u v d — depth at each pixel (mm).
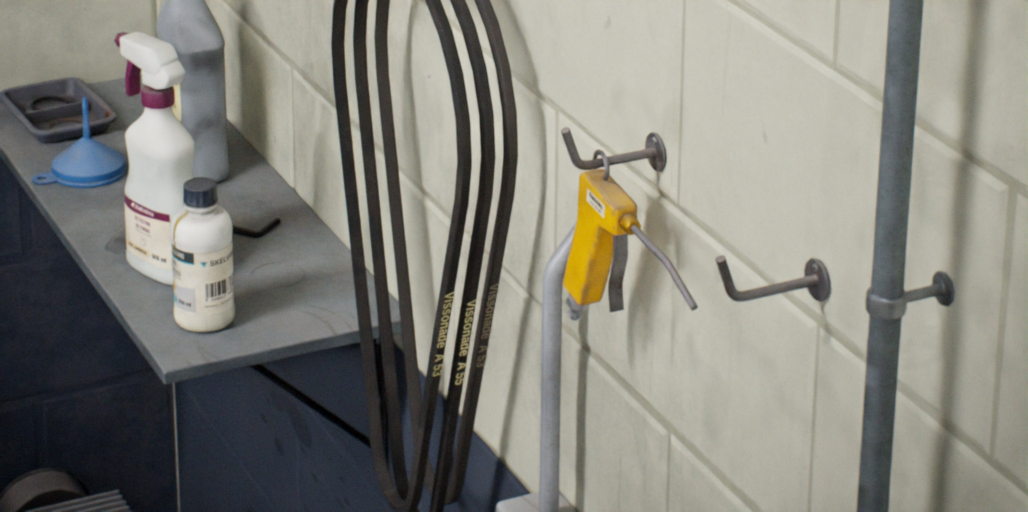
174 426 3517
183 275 2609
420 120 2569
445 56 2276
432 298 2612
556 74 2273
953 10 1712
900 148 1701
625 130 2168
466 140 2274
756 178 1982
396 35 2594
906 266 1811
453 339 2585
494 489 2541
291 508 3119
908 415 1838
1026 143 1661
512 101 2288
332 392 2924
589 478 2338
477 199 2312
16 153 3017
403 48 2582
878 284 1739
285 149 2944
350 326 2645
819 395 1946
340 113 2534
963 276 1748
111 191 2927
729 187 2023
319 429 2983
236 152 3024
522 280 2405
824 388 1938
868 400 1773
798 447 1987
